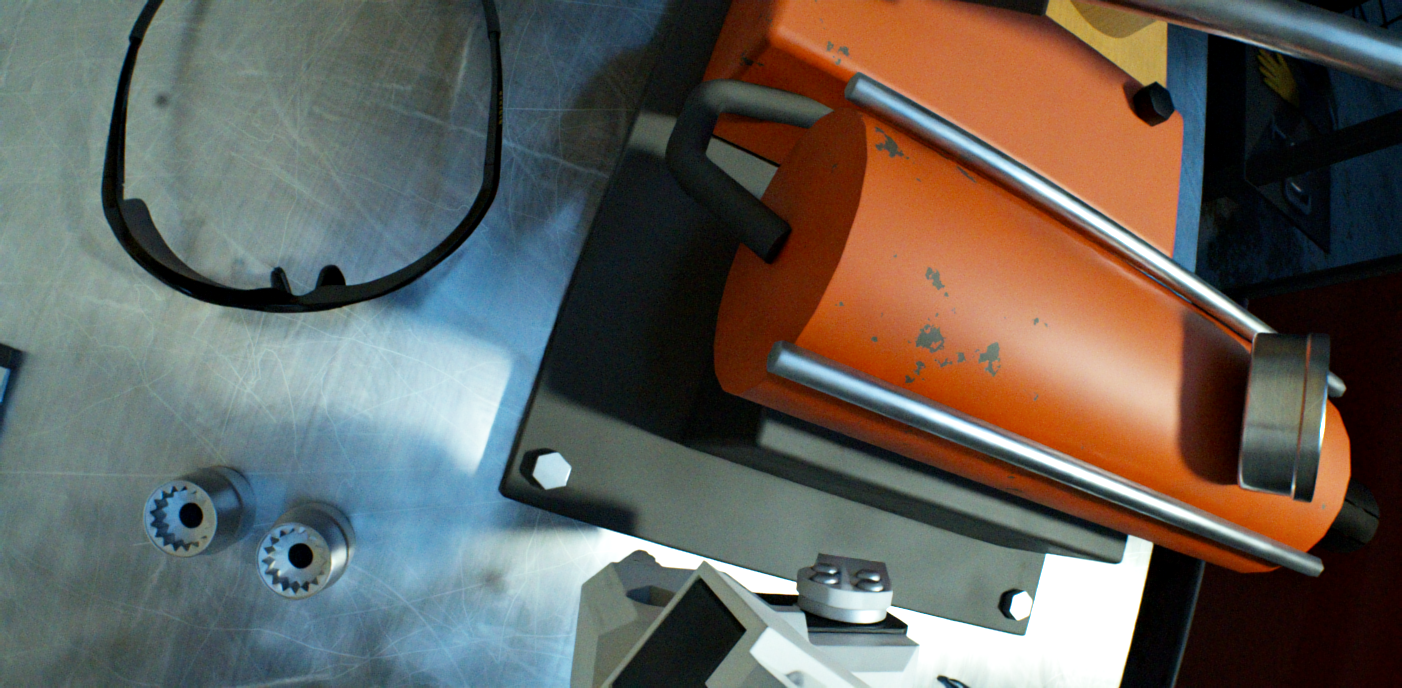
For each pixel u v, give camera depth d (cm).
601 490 28.9
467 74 30.0
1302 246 198.2
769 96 25.8
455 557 28.0
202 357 25.4
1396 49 18.1
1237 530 21.8
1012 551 35.3
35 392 22.8
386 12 29.0
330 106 27.9
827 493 32.1
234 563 25.0
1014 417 19.2
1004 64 27.1
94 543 23.1
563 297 30.5
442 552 27.8
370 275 27.9
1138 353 19.6
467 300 29.2
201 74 26.1
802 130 29.1
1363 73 19.0
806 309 17.5
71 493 23.0
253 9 27.0
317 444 26.6
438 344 28.6
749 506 30.9
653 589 15.2
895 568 32.9
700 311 31.0
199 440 25.0
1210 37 192.7
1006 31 27.4
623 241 30.2
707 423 27.8
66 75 24.0
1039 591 37.4
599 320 29.5
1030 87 27.5
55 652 21.9
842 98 26.1
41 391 22.9
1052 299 18.6
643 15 33.0
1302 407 18.1
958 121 26.0
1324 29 18.7
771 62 25.2
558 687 28.7
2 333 22.4
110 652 22.8
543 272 30.4
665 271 30.7
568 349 29.0
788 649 9.8
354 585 26.5
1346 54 18.8
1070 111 28.1
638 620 13.0
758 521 30.9
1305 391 18.1
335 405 27.0
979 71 26.6
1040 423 19.4
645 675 11.6
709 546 30.1
